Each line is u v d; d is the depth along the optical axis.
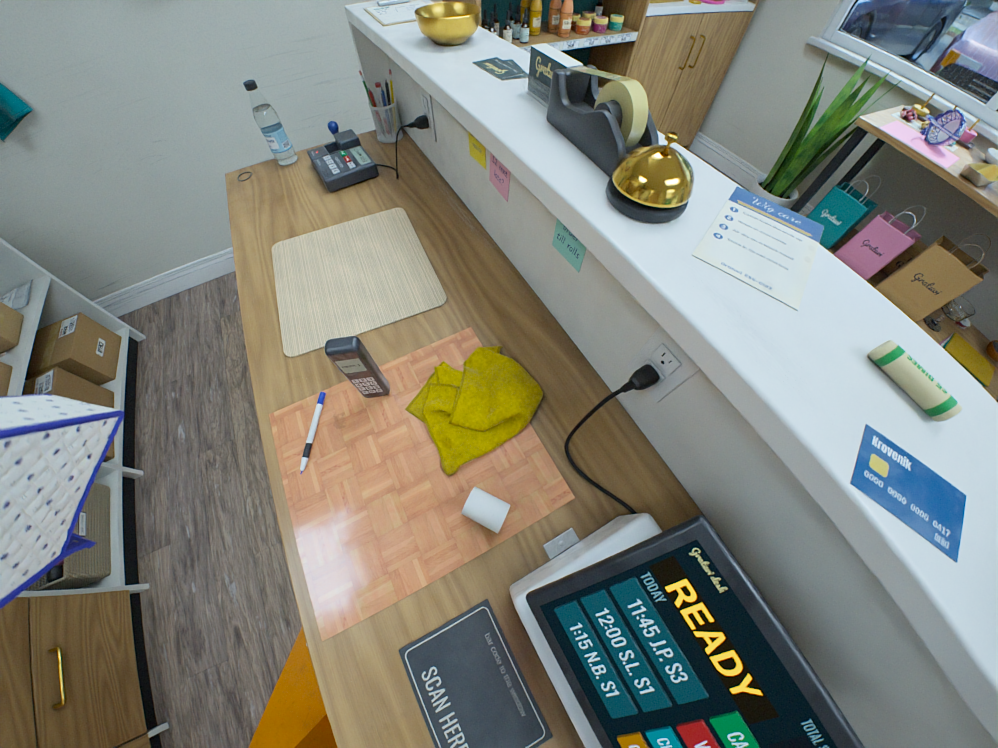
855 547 0.182
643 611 0.230
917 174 1.322
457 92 0.438
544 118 0.397
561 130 0.369
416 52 0.525
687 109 1.893
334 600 0.392
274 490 0.460
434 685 0.350
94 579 0.874
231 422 1.287
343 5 1.102
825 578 0.294
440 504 0.451
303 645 0.917
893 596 0.166
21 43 0.751
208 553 1.047
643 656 0.226
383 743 0.322
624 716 0.227
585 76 0.348
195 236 1.484
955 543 0.156
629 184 0.279
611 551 0.340
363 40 0.776
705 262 0.270
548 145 0.363
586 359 0.569
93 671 0.686
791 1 1.440
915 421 0.197
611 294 0.437
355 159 0.822
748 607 0.197
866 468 0.182
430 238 0.724
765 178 1.790
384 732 0.327
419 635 0.376
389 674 0.356
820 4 1.347
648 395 0.454
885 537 0.164
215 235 1.529
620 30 1.375
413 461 0.481
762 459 0.319
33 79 0.825
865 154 1.388
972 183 0.906
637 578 0.238
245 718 0.825
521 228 0.586
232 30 1.011
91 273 1.355
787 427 0.201
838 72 1.421
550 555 0.417
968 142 1.041
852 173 1.468
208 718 0.817
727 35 1.572
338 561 0.415
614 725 0.230
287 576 1.021
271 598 0.988
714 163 2.209
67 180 1.070
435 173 0.853
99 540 0.922
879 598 0.245
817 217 1.461
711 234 0.286
